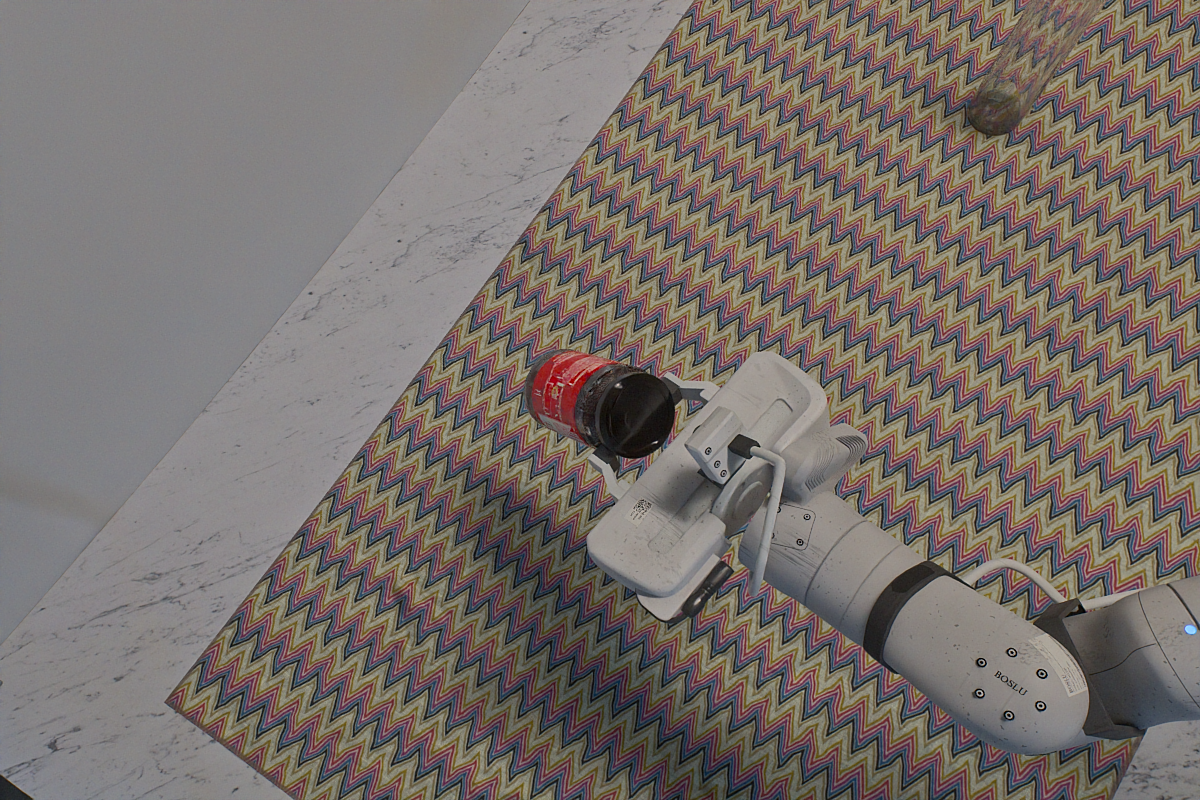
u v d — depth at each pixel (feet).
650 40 3.995
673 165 3.828
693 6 4.027
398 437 3.558
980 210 3.713
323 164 3.416
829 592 2.085
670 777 3.191
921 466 3.445
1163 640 1.830
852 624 2.070
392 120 3.644
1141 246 3.643
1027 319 3.583
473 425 3.559
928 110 3.842
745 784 3.177
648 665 3.291
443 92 3.855
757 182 3.791
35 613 3.440
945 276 3.644
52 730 3.329
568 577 3.385
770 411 2.355
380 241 3.792
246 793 3.242
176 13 2.540
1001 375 3.527
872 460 3.458
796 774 3.179
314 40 3.035
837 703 3.234
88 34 2.361
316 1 2.954
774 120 3.863
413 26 3.445
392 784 3.224
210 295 3.275
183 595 3.433
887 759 3.182
